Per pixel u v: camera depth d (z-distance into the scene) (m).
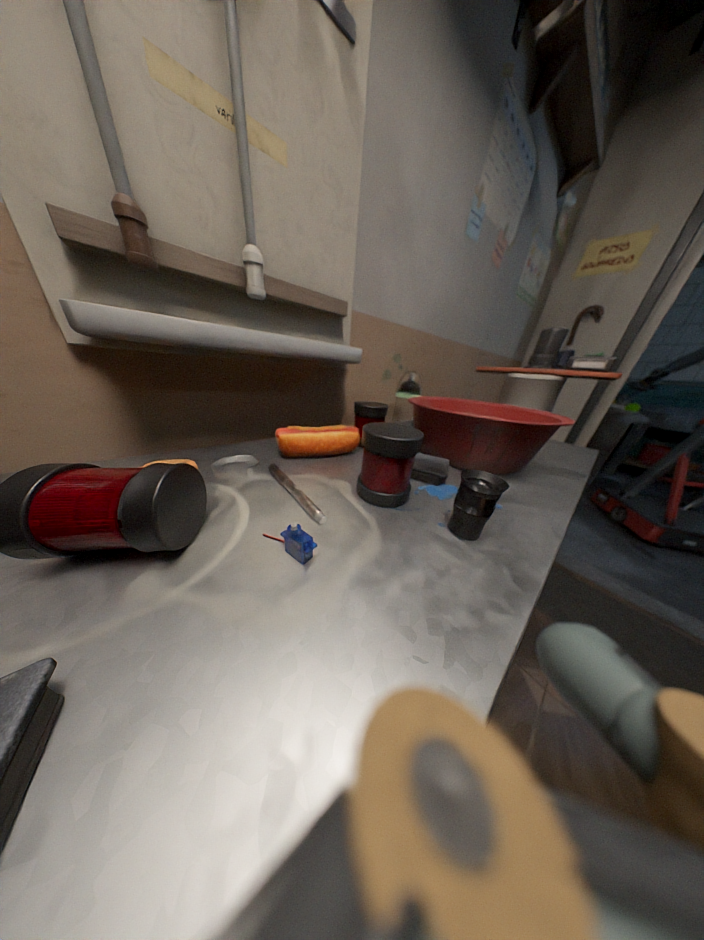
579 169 0.731
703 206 0.775
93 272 0.236
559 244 0.936
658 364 2.598
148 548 0.148
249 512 0.222
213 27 0.224
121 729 0.089
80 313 0.198
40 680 0.086
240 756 0.085
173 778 0.080
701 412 2.426
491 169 0.542
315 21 0.265
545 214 0.783
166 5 0.204
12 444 0.255
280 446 0.339
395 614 0.140
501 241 0.677
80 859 0.066
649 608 1.080
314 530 0.206
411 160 0.415
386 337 0.545
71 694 0.097
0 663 0.104
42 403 0.257
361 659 0.117
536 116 0.571
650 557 1.419
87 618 0.124
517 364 1.198
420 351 0.647
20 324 0.229
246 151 0.241
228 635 0.122
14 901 0.060
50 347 0.246
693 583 1.248
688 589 1.206
